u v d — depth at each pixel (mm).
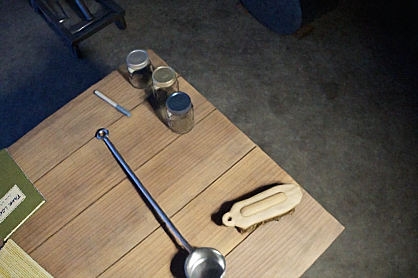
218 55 2237
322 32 2350
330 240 834
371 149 1928
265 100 2077
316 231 845
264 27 2360
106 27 2370
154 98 1027
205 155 942
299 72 2178
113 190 895
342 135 1969
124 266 805
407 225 1715
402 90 2128
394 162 1889
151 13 2428
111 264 806
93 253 817
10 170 899
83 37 2096
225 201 883
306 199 884
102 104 1018
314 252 821
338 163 1888
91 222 854
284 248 827
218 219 862
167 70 949
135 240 835
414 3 2560
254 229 839
